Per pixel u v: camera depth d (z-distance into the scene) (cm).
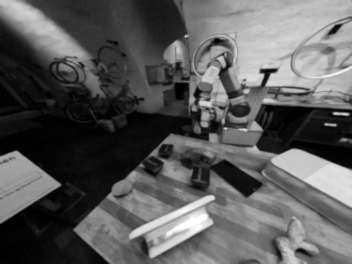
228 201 44.9
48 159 188.0
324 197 37.6
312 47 150.1
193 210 30.4
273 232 36.0
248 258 31.4
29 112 443.3
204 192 48.7
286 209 41.6
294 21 135.8
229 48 177.5
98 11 184.5
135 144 215.3
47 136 260.2
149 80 307.7
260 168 58.6
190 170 59.6
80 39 253.6
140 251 33.6
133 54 252.2
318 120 151.9
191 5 148.7
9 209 63.3
